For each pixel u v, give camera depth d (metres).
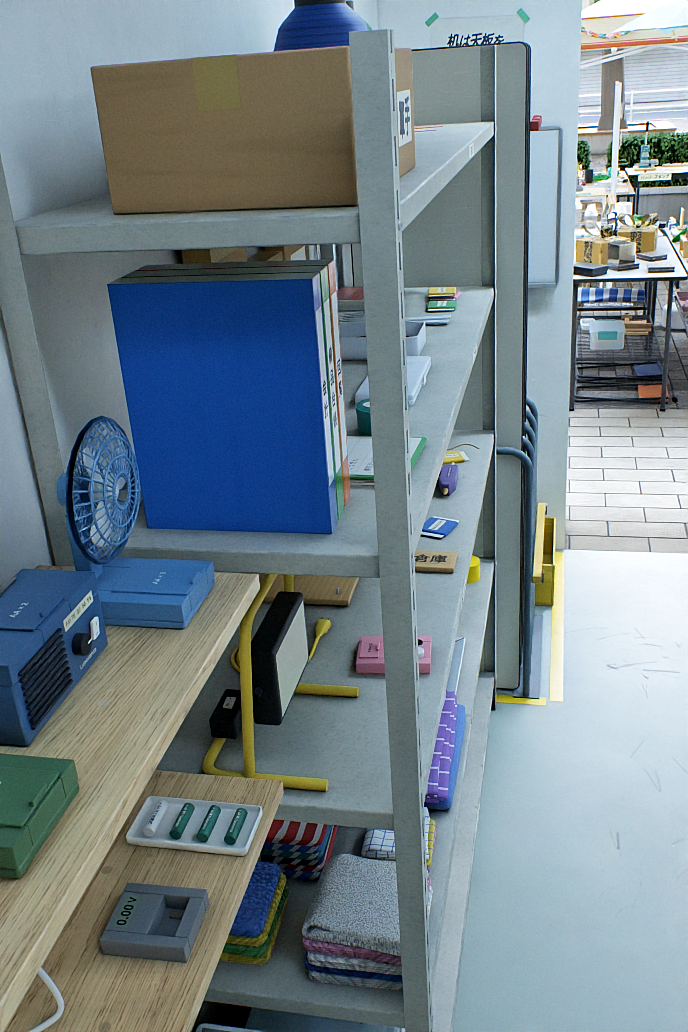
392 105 0.921
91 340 1.308
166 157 1.038
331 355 1.153
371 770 1.363
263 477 1.169
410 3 3.155
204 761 1.383
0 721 0.846
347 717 1.479
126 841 1.167
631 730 2.801
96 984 0.984
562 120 3.208
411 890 1.325
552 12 3.083
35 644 0.859
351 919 1.484
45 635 0.875
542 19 3.097
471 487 2.248
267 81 0.979
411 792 1.253
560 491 3.756
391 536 1.103
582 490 4.366
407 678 1.180
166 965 0.999
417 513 1.222
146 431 1.175
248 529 1.204
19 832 0.710
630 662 3.113
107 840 0.756
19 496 1.143
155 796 1.219
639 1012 1.978
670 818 2.470
